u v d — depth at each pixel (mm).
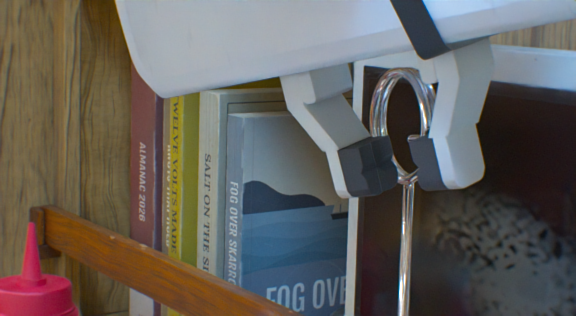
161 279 779
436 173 354
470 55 343
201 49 394
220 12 384
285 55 370
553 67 459
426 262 529
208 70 395
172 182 854
